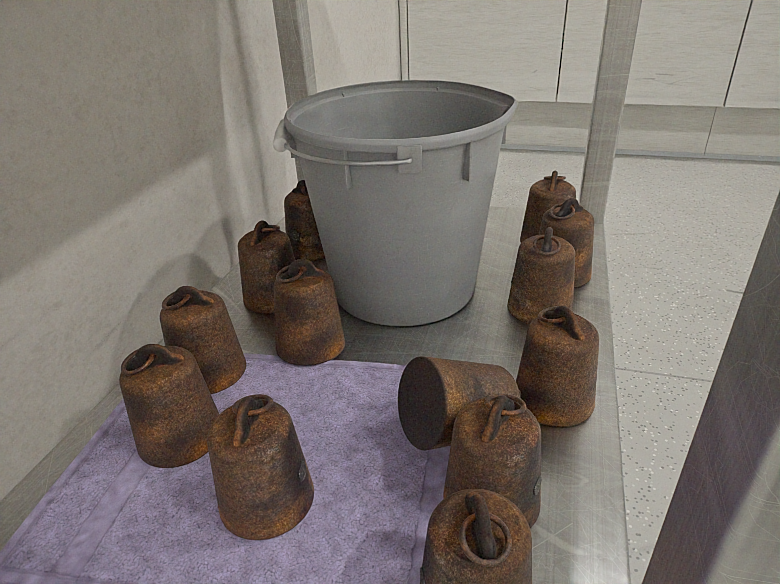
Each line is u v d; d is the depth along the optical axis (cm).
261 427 37.3
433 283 57.0
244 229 84.7
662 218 123.5
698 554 12.4
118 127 58.1
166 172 66.1
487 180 54.1
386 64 143.2
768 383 9.8
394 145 46.6
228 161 78.5
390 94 65.1
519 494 36.6
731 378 11.7
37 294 50.9
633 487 65.7
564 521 39.9
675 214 124.9
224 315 50.7
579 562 37.3
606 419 47.9
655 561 16.0
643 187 138.0
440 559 29.6
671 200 131.1
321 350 54.3
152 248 65.2
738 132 147.6
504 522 30.7
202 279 75.6
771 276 10.2
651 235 117.1
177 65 65.9
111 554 38.8
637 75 141.0
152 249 65.2
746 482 10.3
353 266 56.8
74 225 54.0
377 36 134.0
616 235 117.8
